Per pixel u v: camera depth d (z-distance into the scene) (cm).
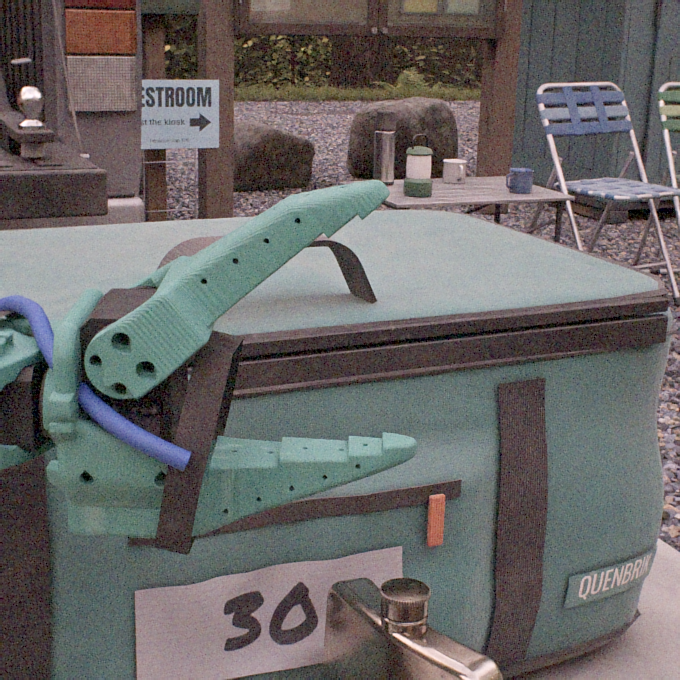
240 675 54.9
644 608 76.6
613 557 66.6
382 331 56.5
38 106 199.8
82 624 52.5
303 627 56.3
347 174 776.9
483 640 63.9
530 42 680.9
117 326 31.3
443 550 59.2
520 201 416.0
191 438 32.4
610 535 65.9
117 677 52.8
